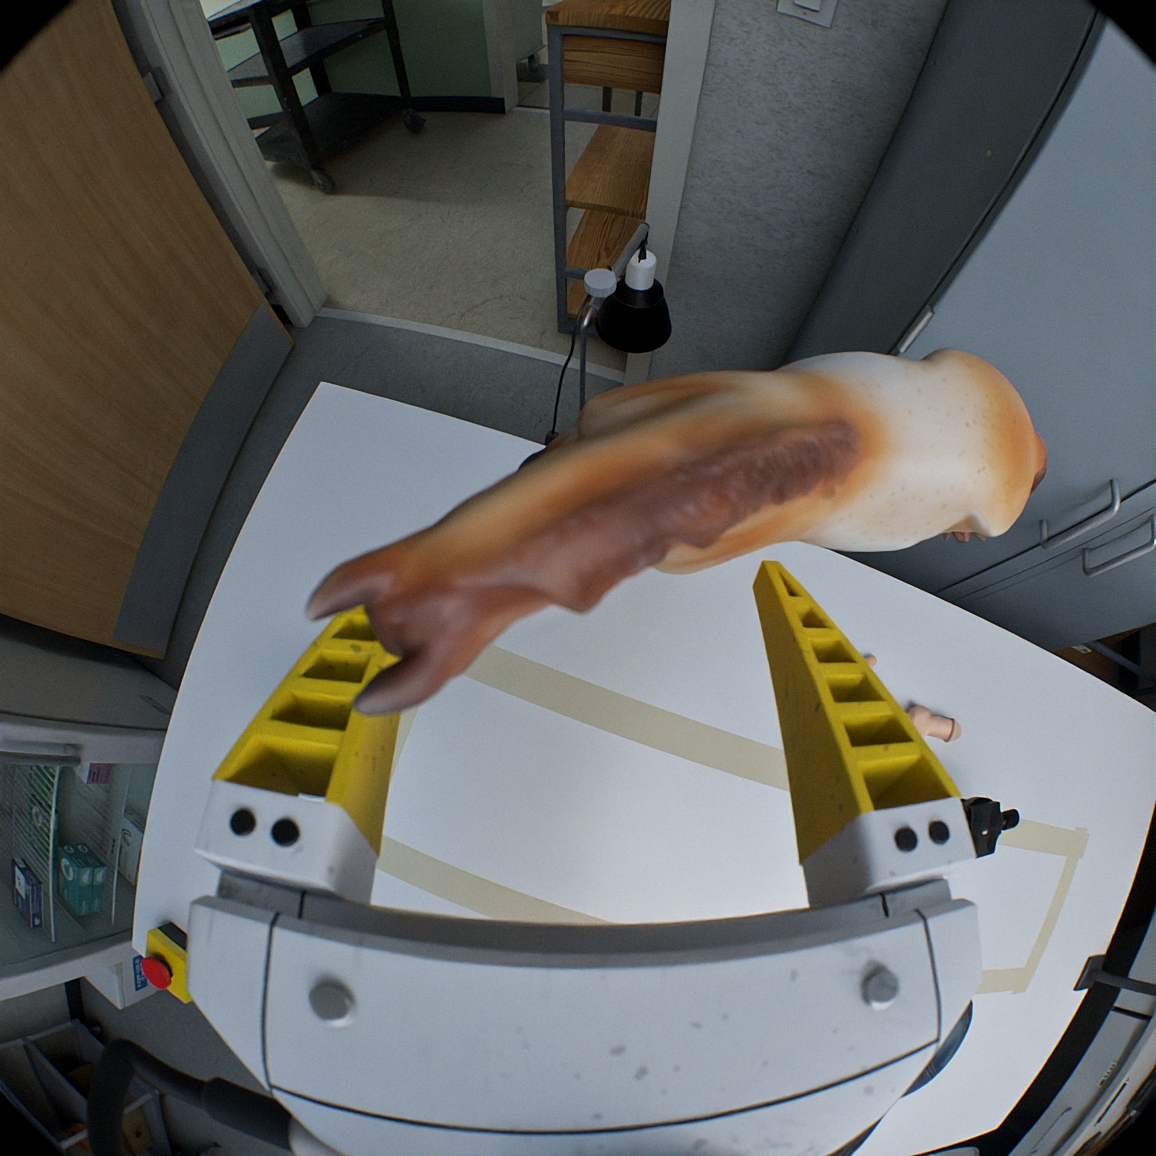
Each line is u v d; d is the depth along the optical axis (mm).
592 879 457
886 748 83
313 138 1420
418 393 1426
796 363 119
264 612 514
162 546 1145
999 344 338
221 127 726
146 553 1086
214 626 509
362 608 101
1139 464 331
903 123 427
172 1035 914
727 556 110
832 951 55
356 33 1113
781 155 602
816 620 112
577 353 1458
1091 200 161
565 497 62
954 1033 312
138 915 417
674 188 729
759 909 448
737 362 1128
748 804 474
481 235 1587
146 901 424
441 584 59
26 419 597
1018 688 497
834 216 671
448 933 64
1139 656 1045
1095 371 288
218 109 676
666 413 82
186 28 388
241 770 72
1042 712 489
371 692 58
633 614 518
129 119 464
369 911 64
